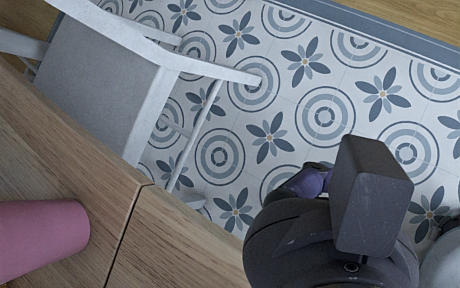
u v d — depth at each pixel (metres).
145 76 0.657
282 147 1.037
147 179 0.305
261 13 1.143
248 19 1.149
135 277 0.271
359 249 0.074
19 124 0.340
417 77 0.992
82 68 0.705
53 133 0.323
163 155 1.121
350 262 0.074
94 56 0.702
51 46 0.748
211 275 0.257
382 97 1.003
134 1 1.286
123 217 0.284
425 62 0.995
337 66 1.050
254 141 1.060
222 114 1.101
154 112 0.697
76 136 0.314
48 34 1.389
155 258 0.270
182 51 1.183
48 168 0.317
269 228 0.093
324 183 0.142
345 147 0.092
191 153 1.099
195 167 1.086
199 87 1.139
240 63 1.123
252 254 0.089
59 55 0.733
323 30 1.083
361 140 0.097
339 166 0.093
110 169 0.297
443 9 1.015
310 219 0.090
